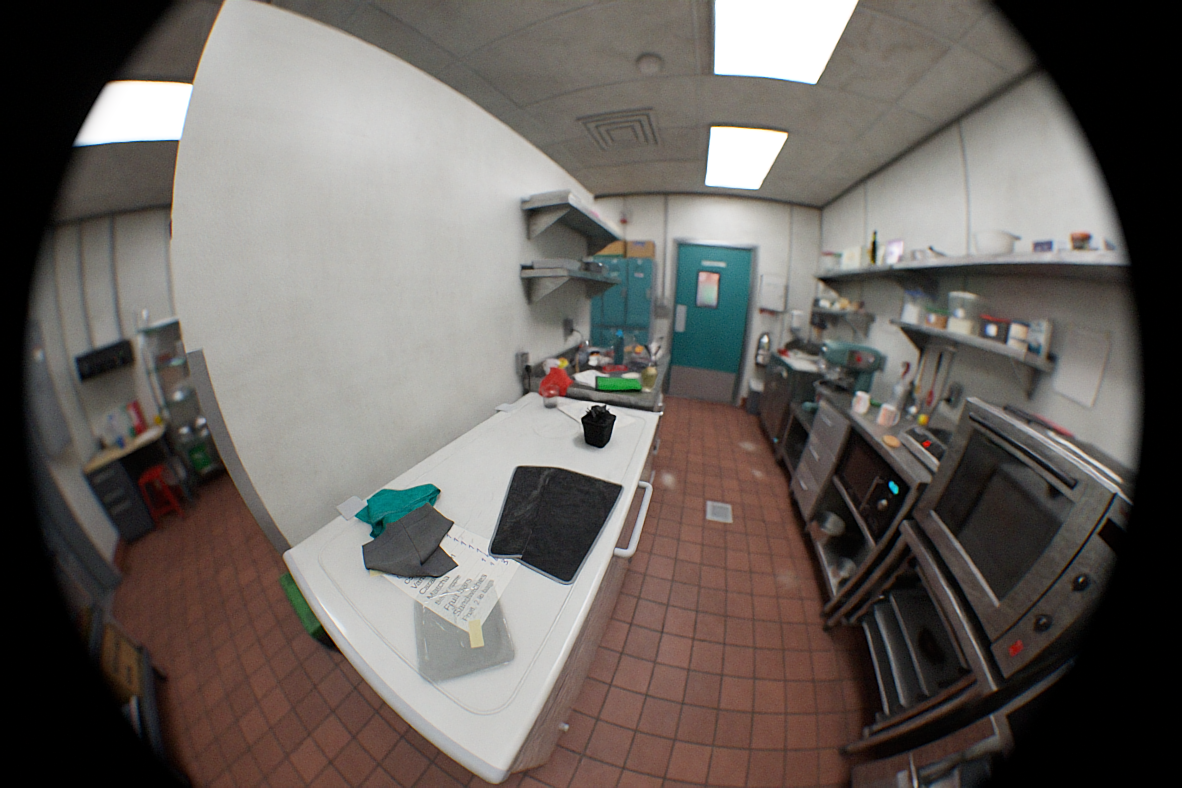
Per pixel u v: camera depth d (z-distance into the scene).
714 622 0.944
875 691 0.356
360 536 0.474
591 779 0.371
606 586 0.585
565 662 0.311
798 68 0.583
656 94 1.133
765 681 0.619
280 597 0.712
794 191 2.046
